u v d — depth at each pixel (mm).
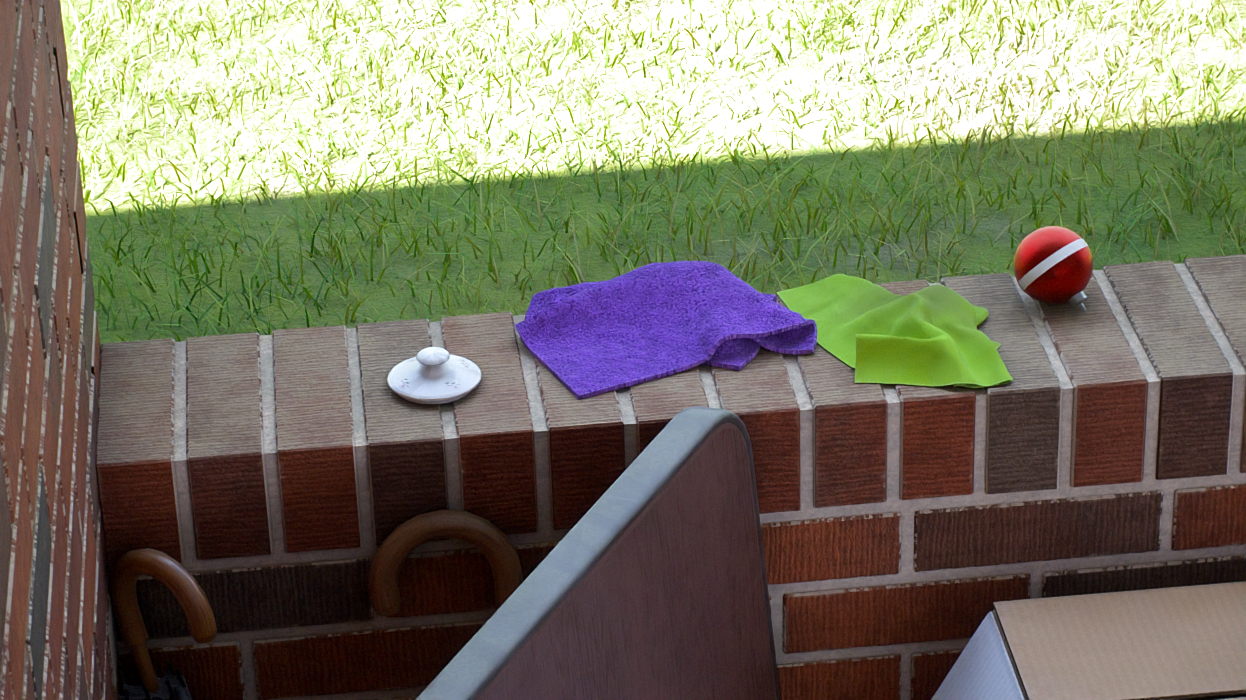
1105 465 2757
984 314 2815
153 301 5247
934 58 6097
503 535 2701
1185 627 2672
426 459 2680
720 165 5713
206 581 2710
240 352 2805
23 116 2242
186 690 2728
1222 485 2784
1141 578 2815
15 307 2073
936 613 2808
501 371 2764
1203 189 5512
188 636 2737
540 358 2772
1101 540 2793
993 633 2681
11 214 2107
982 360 2743
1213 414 2746
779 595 2785
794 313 2785
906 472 2739
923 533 2769
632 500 2512
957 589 2799
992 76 6003
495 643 2350
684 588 2595
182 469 2662
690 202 5356
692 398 2718
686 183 5630
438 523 2685
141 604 2713
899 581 2792
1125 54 6136
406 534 2684
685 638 2606
